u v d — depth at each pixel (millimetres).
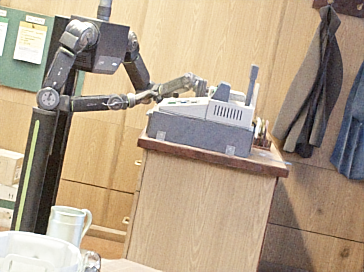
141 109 6250
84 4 6195
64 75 4355
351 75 6190
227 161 3837
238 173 3873
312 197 6274
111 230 6321
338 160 6221
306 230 6303
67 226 2408
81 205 6322
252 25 6178
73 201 6321
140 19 6194
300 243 6305
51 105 4337
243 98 4100
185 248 3908
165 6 6182
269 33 6180
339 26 6162
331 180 6259
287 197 6278
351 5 6127
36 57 6191
